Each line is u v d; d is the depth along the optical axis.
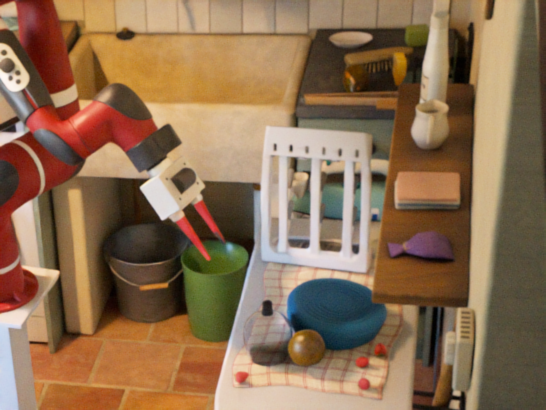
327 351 2.805
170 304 4.509
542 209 1.629
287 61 4.262
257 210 4.399
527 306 1.707
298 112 3.792
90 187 4.307
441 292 2.194
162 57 4.361
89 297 4.421
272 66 4.283
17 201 2.943
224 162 3.962
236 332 2.894
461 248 2.298
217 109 3.876
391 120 3.747
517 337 1.735
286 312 2.938
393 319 2.878
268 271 3.081
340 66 3.982
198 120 3.904
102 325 4.551
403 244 2.305
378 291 2.213
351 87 3.776
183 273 4.352
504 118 1.584
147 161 2.690
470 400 1.870
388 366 2.745
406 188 2.449
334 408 2.648
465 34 4.130
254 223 4.449
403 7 4.122
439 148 2.600
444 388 2.006
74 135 2.685
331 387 2.700
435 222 2.376
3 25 2.760
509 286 1.697
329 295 2.853
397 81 3.832
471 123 2.673
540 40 1.042
